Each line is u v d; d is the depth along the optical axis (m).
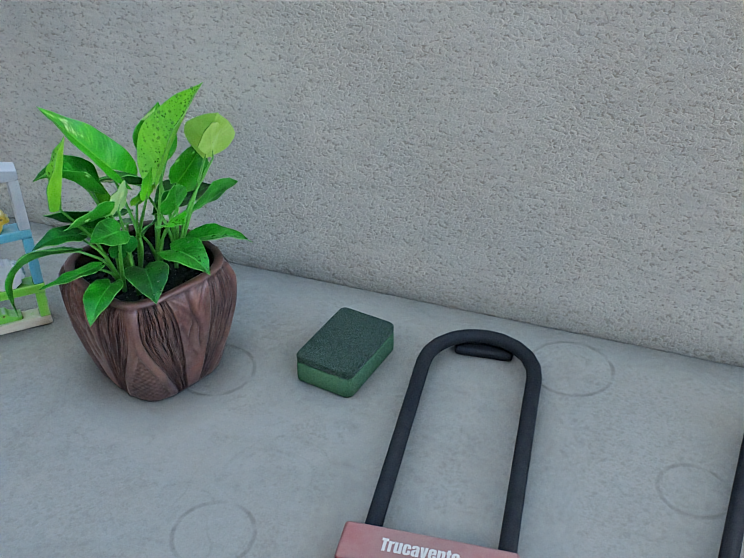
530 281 1.027
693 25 0.831
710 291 0.962
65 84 1.096
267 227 1.110
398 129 0.981
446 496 0.855
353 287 1.115
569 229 0.977
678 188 0.914
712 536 0.821
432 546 0.769
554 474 0.876
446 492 0.859
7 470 0.888
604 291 1.003
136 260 0.959
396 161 1.002
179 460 0.894
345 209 1.058
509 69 0.906
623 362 1.001
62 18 1.048
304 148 1.032
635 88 0.876
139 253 0.925
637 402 0.953
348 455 0.896
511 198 0.980
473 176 0.981
